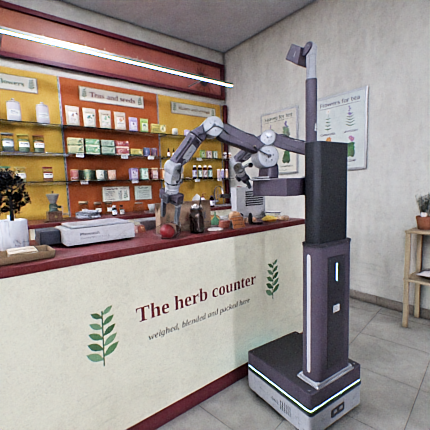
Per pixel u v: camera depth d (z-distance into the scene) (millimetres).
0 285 994
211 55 3960
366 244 2783
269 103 3534
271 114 3512
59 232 1354
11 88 2612
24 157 2710
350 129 2791
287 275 1963
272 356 1580
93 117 2899
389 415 1463
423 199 2390
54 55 2810
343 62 2795
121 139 3255
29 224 2449
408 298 2291
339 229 1353
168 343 1421
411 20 2342
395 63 2457
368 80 2635
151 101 3445
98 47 3050
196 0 2895
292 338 1754
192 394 1551
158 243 1349
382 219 2651
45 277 1076
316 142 1241
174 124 3652
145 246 1309
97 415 1228
